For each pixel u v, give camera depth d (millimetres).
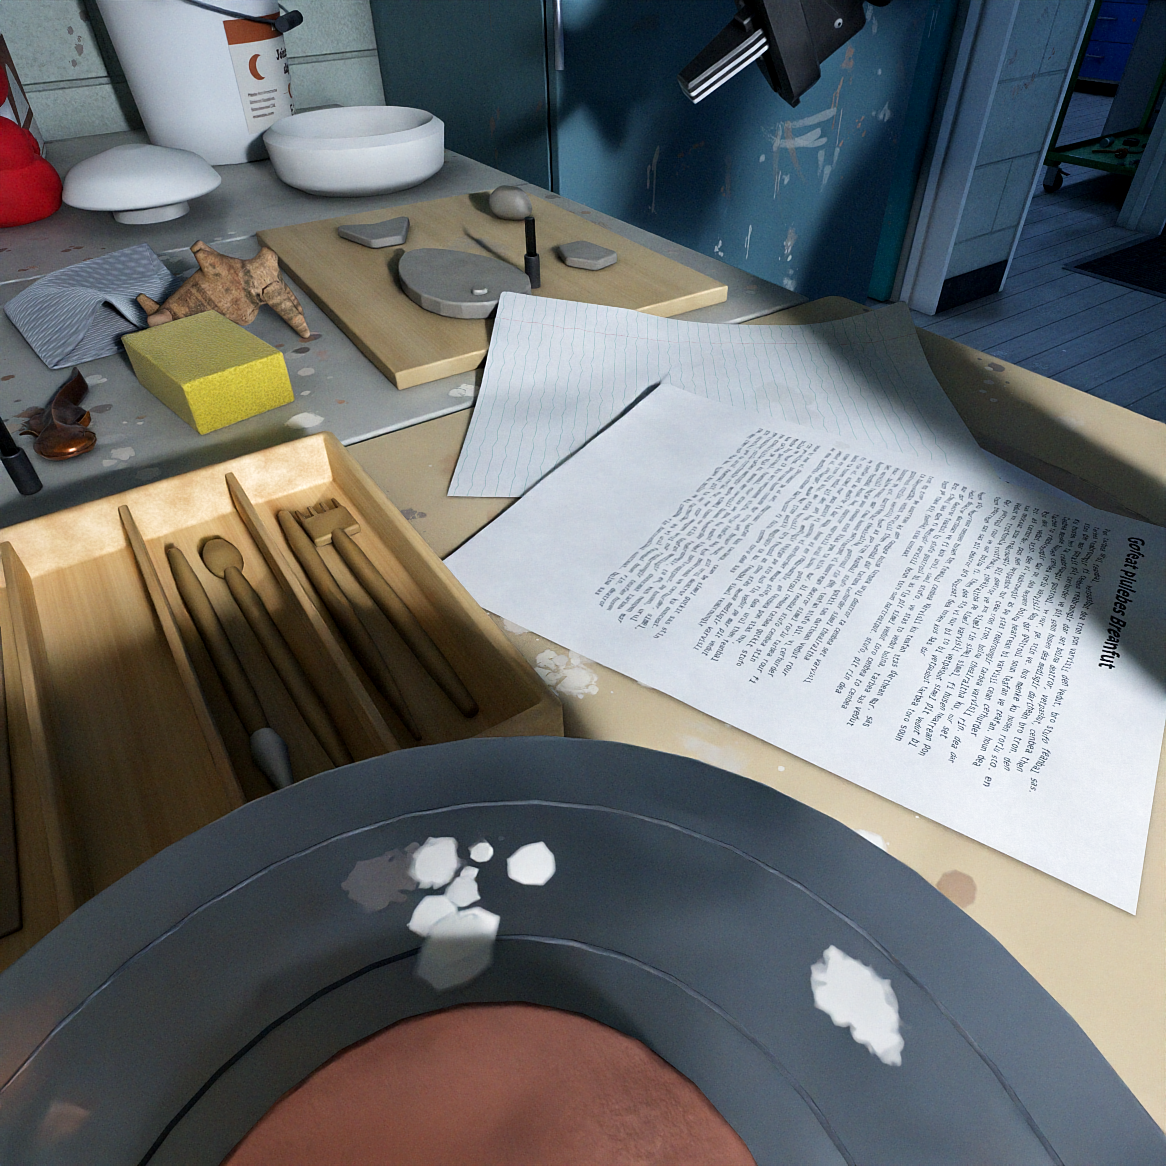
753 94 1040
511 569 357
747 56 557
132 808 261
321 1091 124
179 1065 136
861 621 327
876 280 2476
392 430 462
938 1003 141
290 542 360
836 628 324
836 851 164
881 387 484
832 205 1225
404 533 333
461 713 289
